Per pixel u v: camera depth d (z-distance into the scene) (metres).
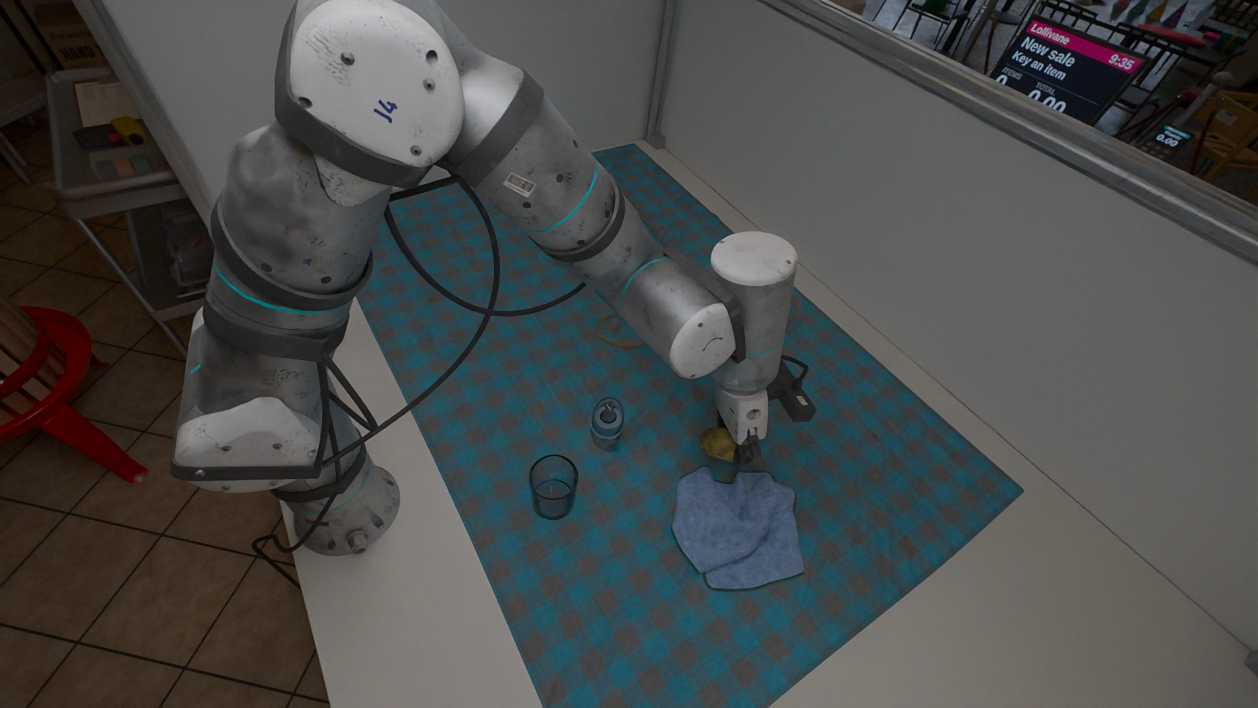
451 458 0.948
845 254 1.296
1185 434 0.861
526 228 0.525
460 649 0.760
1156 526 0.941
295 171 0.350
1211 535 0.879
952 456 1.075
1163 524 0.931
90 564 1.524
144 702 1.339
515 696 0.731
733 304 0.569
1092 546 0.981
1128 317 0.870
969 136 0.974
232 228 0.379
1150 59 1.202
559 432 1.008
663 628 0.807
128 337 2.037
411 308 1.168
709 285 0.585
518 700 0.728
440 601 0.797
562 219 0.508
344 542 0.813
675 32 1.517
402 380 1.043
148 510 1.638
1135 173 0.772
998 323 1.048
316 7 0.305
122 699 1.338
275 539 0.800
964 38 5.677
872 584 0.887
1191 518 0.894
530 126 0.440
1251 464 0.806
